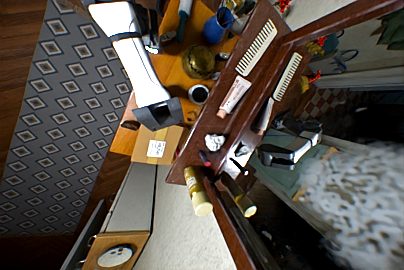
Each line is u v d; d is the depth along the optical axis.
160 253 0.546
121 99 1.244
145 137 0.588
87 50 1.045
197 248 0.364
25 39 0.920
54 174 1.270
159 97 0.231
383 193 0.135
